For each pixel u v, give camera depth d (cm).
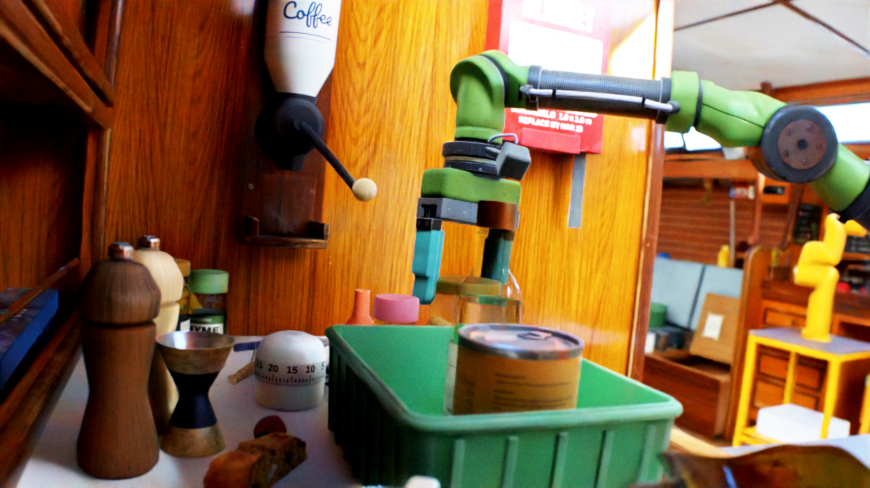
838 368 226.7
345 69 84.0
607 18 94.0
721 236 429.5
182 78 76.0
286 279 83.4
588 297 102.9
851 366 283.0
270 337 55.6
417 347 54.0
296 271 83.8
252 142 78.8
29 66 31.1
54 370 43.1
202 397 43.6
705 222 444.3
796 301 296.4
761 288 314.6
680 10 241.4
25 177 69.7
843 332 277.3
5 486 26.7
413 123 88.5
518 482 32.6
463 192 61.0
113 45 68.6
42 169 70.5
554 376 34.9
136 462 37.8
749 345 264.0
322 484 40.6
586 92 59.8
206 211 78.6
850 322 279.0
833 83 277.7
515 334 40.3
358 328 52.1
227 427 48.9
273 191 80.4
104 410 37.3
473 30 90.9
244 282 81.3
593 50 93.4
